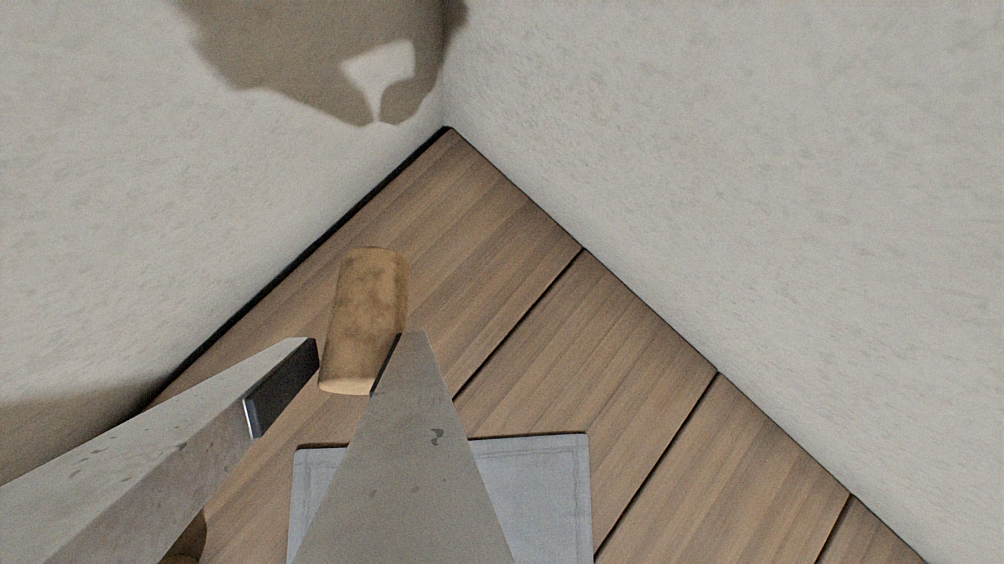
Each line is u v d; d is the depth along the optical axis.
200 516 0.212
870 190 0.110
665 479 0.254
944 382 0.142
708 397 0.270
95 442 0.056
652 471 0.256
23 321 0.126
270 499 0.219
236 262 0.204
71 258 0.124
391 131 0.234
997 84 0.076
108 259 0.136
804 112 0.107
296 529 0.216
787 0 0.091
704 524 0.252
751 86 0.112
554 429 0.249
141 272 0.154
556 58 0.158
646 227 0.205
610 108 0.158
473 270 0.262
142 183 0.125
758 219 0.148
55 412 0.173
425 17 0.180
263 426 0.074
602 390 0.259
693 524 0.251
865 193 0.112
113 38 0.091
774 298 0.176
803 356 0.193
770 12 0.095
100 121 0.102
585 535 0.238
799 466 0.270
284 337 0.236
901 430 0.182
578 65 0.153
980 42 0.074
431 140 0.294
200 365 0.226
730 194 0.148
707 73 0.118
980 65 0.076
